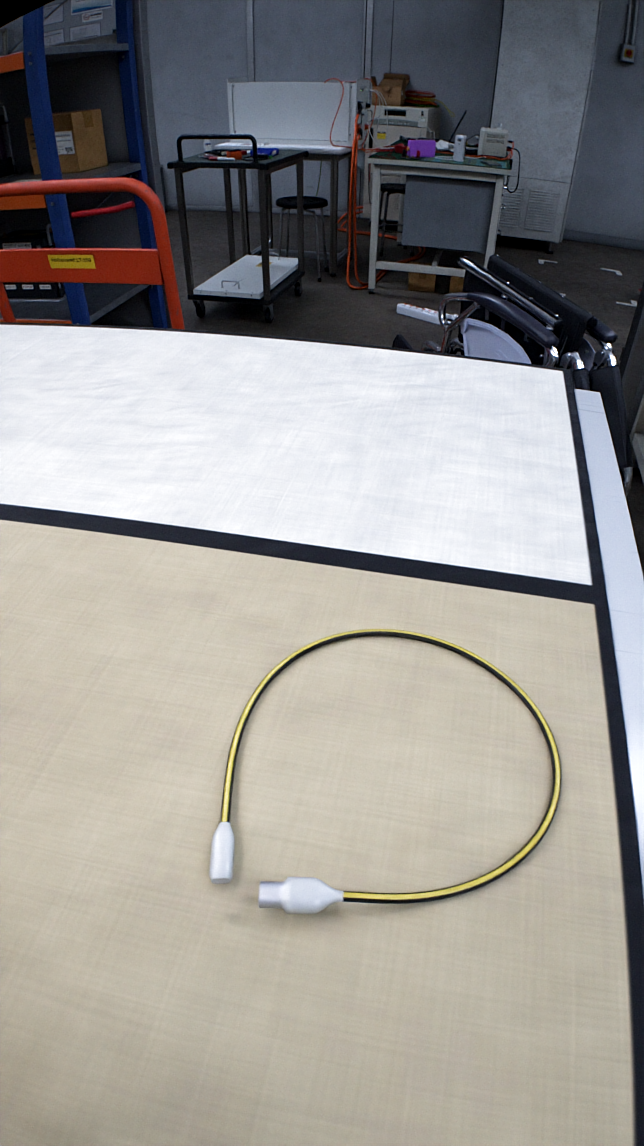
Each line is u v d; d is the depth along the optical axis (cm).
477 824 30.1
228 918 26.5
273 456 53.9
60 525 46.0
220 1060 22.6
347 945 25.9
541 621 40.3
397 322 333.3
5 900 26.5
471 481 52.1
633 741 34.2
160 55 464.4
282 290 326.5
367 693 35.6
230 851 27.8
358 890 27.6
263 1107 21.6
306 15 429.4
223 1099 21.7
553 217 453.3
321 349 71.9
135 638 38.0
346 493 50.2
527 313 134.2
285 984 24.7
